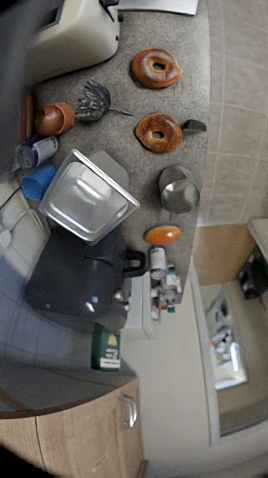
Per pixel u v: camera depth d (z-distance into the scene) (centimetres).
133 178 40.6
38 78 15.3
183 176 31.1
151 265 53.5
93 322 31.4
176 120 30.7
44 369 31.3
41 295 28.5
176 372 69.8
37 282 30.4
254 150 117.2
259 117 95.2
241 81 75.4
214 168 131.0
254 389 126.6
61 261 35.4
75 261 35.3
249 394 122.0
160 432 35.8
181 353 79.4
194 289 113.2
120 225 51.8
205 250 210.7
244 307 244.4
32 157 22.9
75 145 32.5
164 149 33.0
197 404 51.2
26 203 41.8
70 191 36.1
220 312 316.4
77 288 29.8
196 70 22.0
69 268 33.7
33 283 30.1
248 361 168.5
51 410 7.3
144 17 11.2
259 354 173.0
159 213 49.3
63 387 19.8
